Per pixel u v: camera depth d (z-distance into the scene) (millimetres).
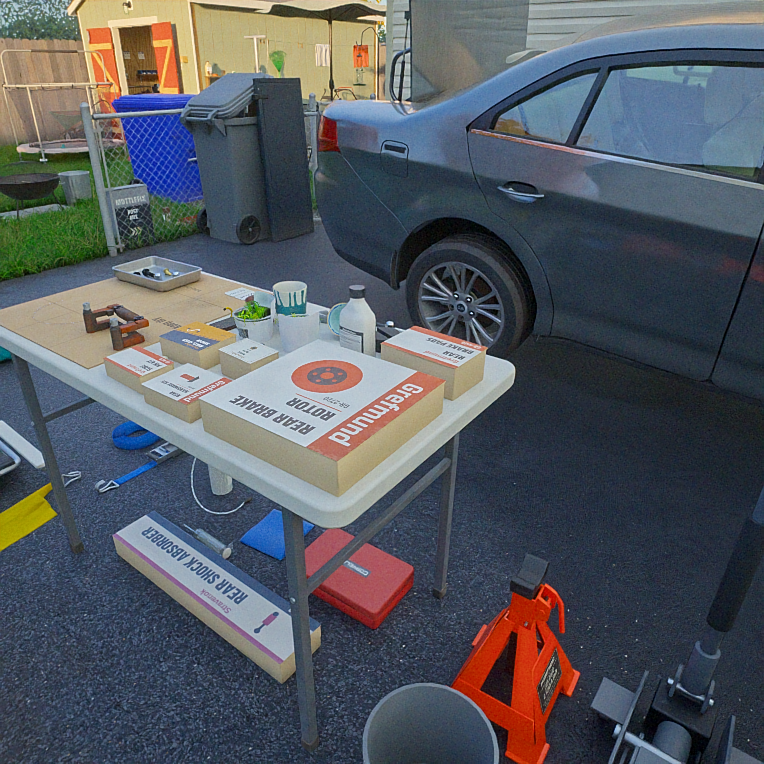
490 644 1264
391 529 1869
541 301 2448
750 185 1823
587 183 2107
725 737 1182
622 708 1259
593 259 2222
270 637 1423
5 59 10096
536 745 1227
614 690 1297
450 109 2354
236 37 9739
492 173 2305
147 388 1072
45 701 1346
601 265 2215
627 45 1971
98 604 1597
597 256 2207
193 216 5536
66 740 1267
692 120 3188
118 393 1128
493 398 1174
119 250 4660
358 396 989
